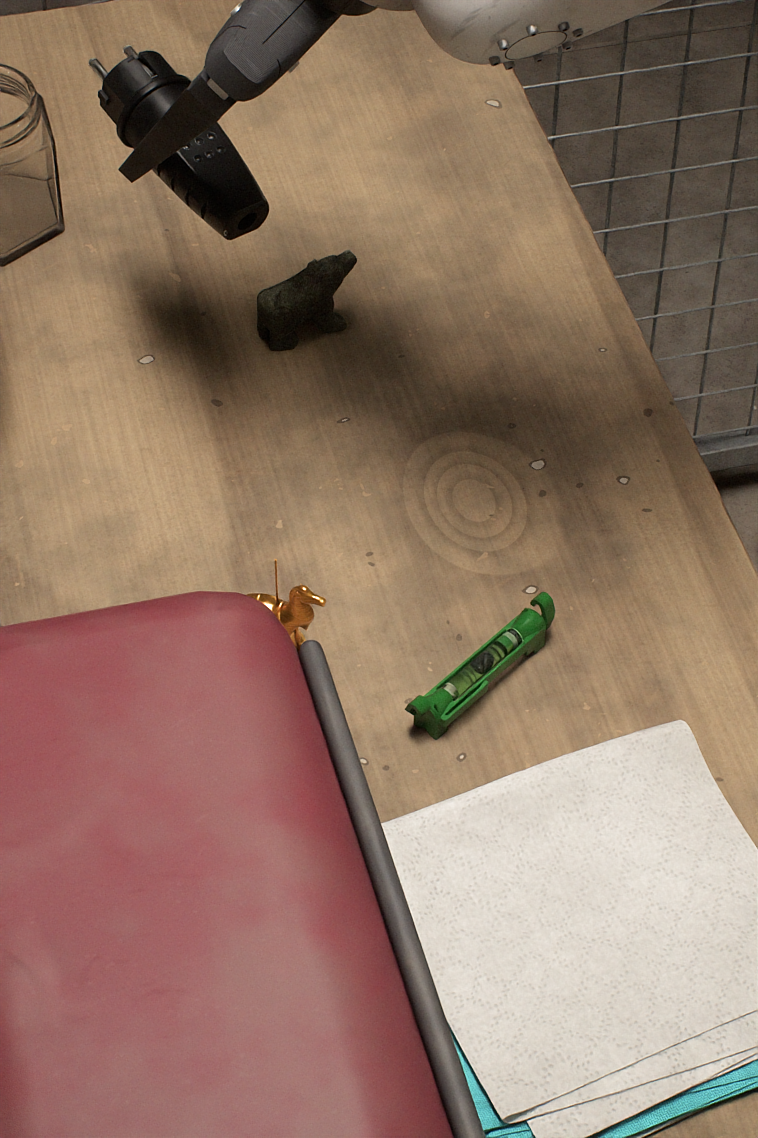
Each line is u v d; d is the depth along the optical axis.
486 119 1.327
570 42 0.915
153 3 1.398
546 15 0.885
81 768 0.740
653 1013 0.931
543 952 0.949
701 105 2.587
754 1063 0.923
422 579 1.098
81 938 0.693
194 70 1.355
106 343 1.203
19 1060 0.664
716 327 2.350
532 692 1.054
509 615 1.084
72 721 0.754
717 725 1.043
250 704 0.760
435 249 1.253
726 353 2.325
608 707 1.049
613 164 1.880
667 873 0.975
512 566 1.104
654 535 1.118
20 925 0.696
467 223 1.267
